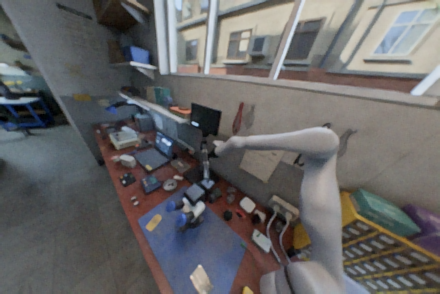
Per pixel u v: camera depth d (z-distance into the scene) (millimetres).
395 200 351
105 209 1222
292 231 626
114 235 1032
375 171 363
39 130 2440
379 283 342
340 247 244
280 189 631
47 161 1687
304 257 507
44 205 1149
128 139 1139
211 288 399
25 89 2630
